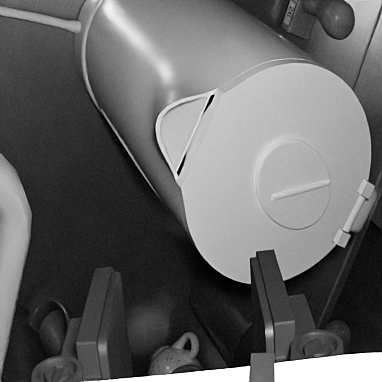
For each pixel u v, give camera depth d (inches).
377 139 25.51
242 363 26.36
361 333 34.98
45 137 21.22
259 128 13.61
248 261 15.09
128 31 16.93
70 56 20.47
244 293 25.07
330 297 26.90
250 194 14.25
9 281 13.99
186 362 26.45
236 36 14.43
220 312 25.21
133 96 15.77
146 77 15.34
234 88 12.88
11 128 20.50
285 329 5.62
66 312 22.17
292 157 14.23
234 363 26.10
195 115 13.23
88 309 6.20
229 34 14.56
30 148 21.12
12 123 20.45
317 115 14.25
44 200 22.17
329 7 21.51
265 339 5.72
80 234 23.46
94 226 23.61
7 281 13.96
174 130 13.73
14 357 20.77
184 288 27.01
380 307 34.85
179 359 26.54
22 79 20.00
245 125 13.40
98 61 18.19
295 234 15.49
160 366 26.55
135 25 16.82
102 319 6.11
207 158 13.28
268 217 14.81
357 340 35.07
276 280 6.33
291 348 5.40
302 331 6.05
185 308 27.53
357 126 15.01
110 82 17.30
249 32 14.67
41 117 20.86
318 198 15.17
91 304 6.29
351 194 15.89
